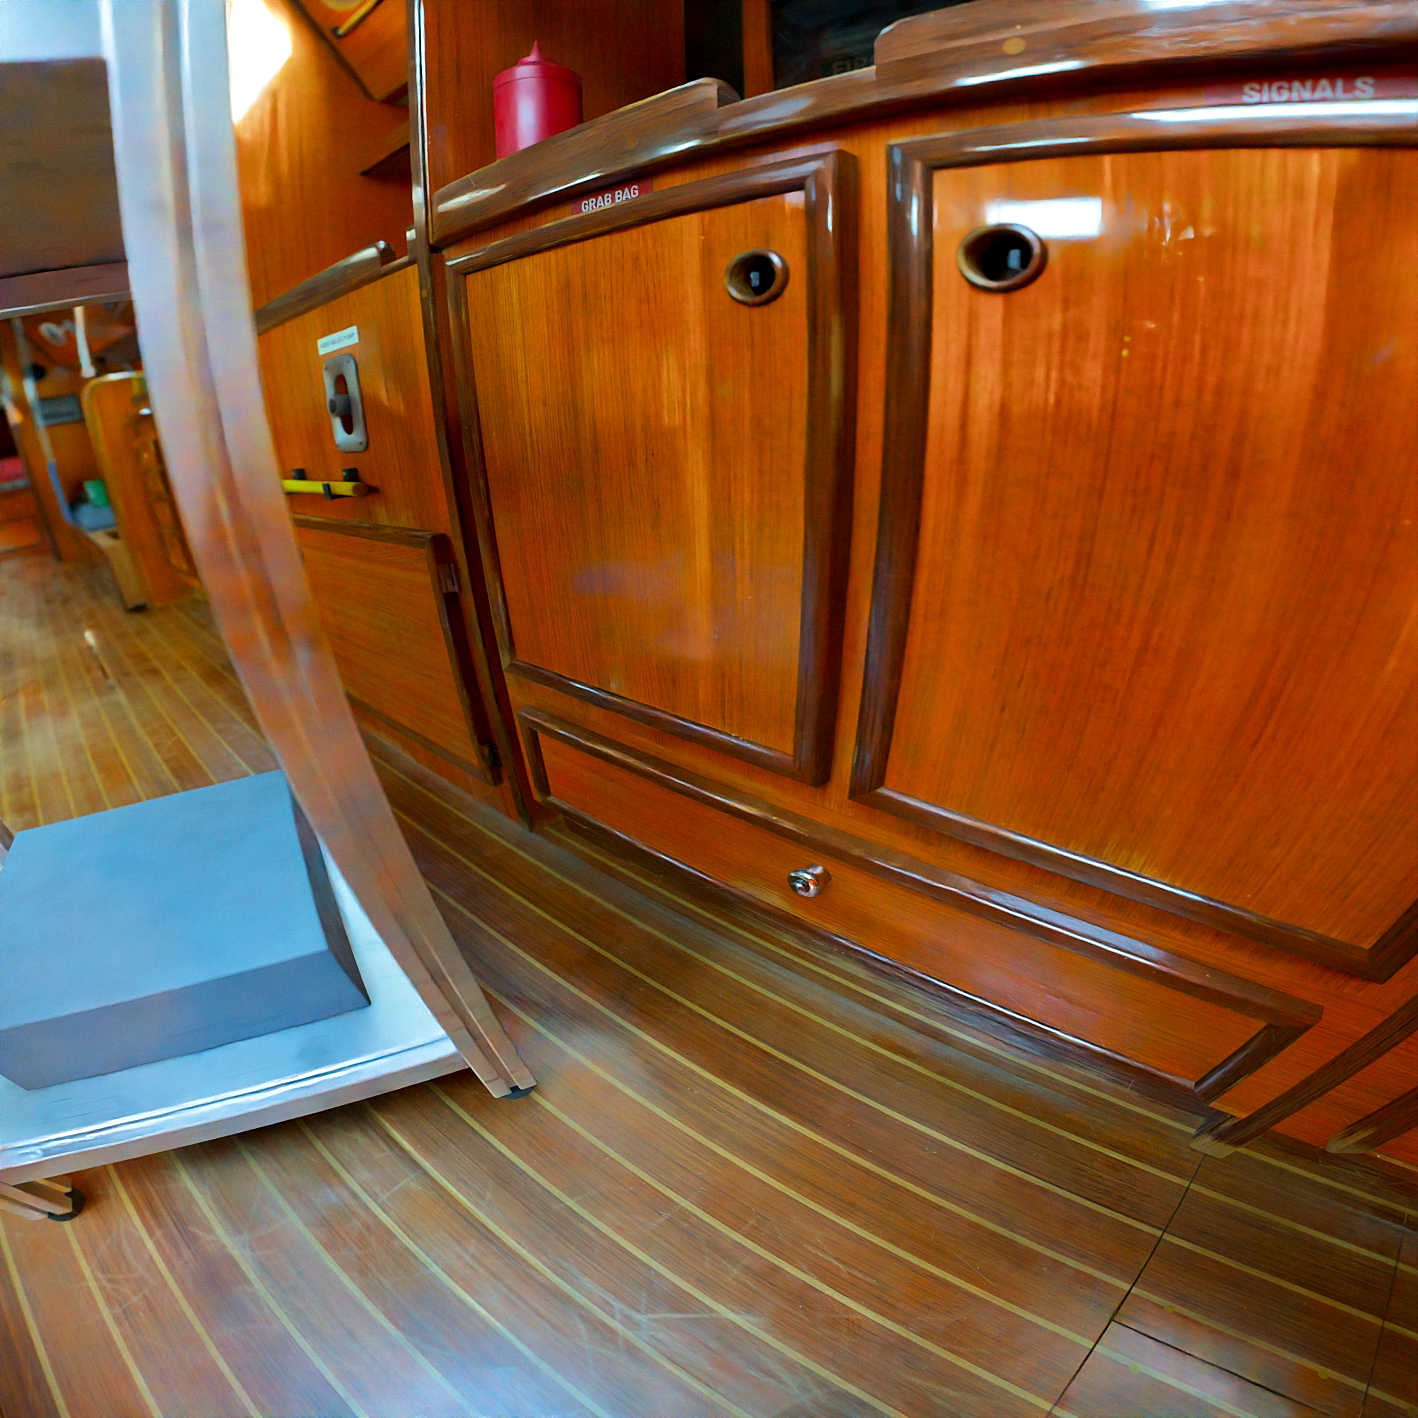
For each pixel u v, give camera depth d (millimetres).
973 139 227
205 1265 347
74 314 1527
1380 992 303
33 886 485
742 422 409
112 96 141
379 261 575
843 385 352
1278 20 127
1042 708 376
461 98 442
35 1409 208
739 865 643
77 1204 366
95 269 394
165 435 208
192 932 455
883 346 339
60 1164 331
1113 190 214
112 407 1770
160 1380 250
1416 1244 305
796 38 590
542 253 430
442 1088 555
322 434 824
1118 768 360
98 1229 356
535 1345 321
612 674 624
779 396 383
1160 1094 492
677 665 561
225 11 124
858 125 266
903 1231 413
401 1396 272
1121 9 153
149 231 163
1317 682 269
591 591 587
